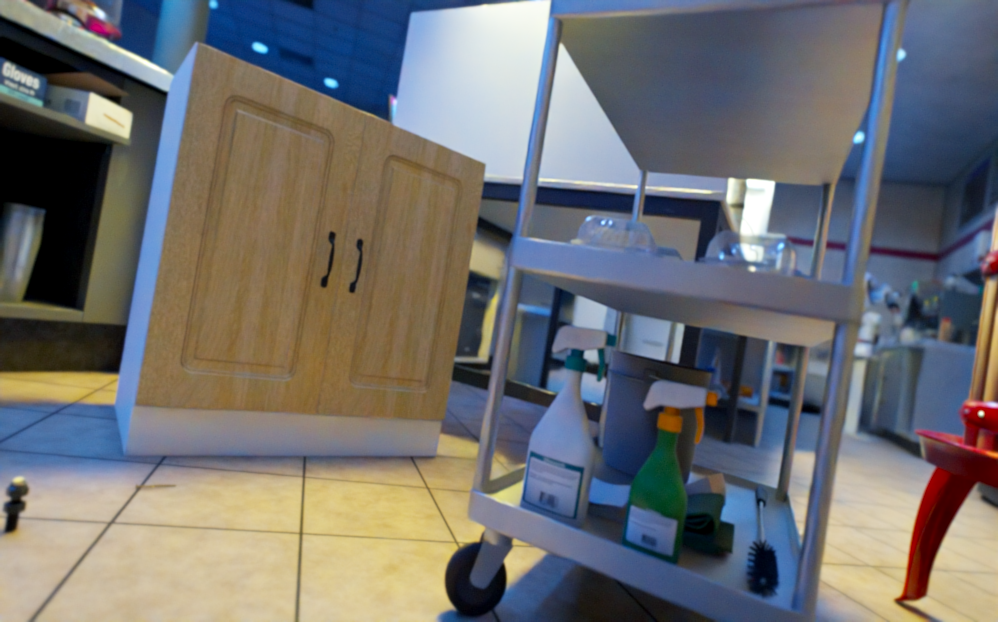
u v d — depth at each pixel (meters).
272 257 1.332
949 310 5.069
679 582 0.705
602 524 0.883
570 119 1.836
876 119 0.659
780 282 0.684
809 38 0.767
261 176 1.301
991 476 0.914
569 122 1.837
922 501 1.246
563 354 6.019
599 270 0.783
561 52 1.874
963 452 0.958
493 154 1.962
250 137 1.279
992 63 4.708
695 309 0.903
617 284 0.774
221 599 0.769
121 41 8.778
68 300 1.806
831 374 0.660
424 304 1.602
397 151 1.508
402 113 2.171
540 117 0.848
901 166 7.193
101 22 1.976
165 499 1.034
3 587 0.701
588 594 1.010
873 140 0.659
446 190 1.614
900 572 1.518
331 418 1.477
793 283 0.678
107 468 1.117
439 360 1.650
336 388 1.460
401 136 1.511
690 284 0.729
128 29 8.844
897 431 5.208
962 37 4.460
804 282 0.673
